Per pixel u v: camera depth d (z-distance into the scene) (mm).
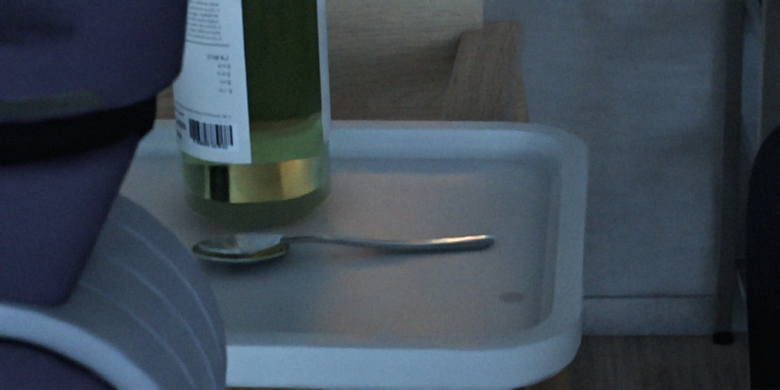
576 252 851
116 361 274
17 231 266
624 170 2475
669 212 2494
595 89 2435
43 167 265
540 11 2400
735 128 2404
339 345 775
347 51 1250
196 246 885
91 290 285
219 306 845
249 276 873
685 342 2529
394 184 968
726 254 2471
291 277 870
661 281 2531
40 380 269
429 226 918
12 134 264
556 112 2450
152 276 302
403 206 942
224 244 892
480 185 964
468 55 1188
